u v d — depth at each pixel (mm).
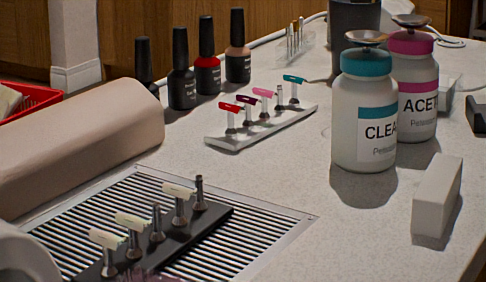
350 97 645
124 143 688
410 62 709
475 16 2744
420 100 712
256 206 611
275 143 737
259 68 981
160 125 729
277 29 3009
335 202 614
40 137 623
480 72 959
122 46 3735
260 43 1090
